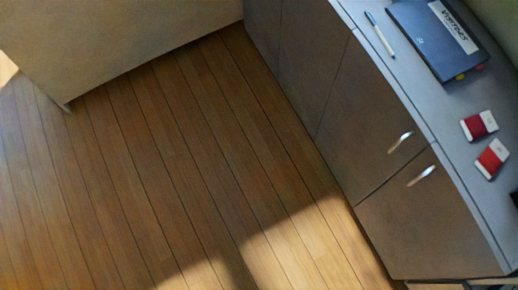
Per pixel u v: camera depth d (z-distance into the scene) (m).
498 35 0.853
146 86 1.784
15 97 1.777
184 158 1.667
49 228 1.558
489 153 0.760
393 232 1.205
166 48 1.703
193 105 1.750
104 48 1.483
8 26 1.104
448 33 0.852
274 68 1.648
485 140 0.778
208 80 1.792
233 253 1.535
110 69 1.622
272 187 1.625
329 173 1.644
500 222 0.717
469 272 0.827
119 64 1.626
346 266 1.515
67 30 1.284
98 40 1.423
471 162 0.761
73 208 1.590
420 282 1.284
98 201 1.602
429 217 0.921
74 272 1.498
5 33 1.120
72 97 1.641
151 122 1.723
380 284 1.489
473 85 0.823
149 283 1.491
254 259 1.527
